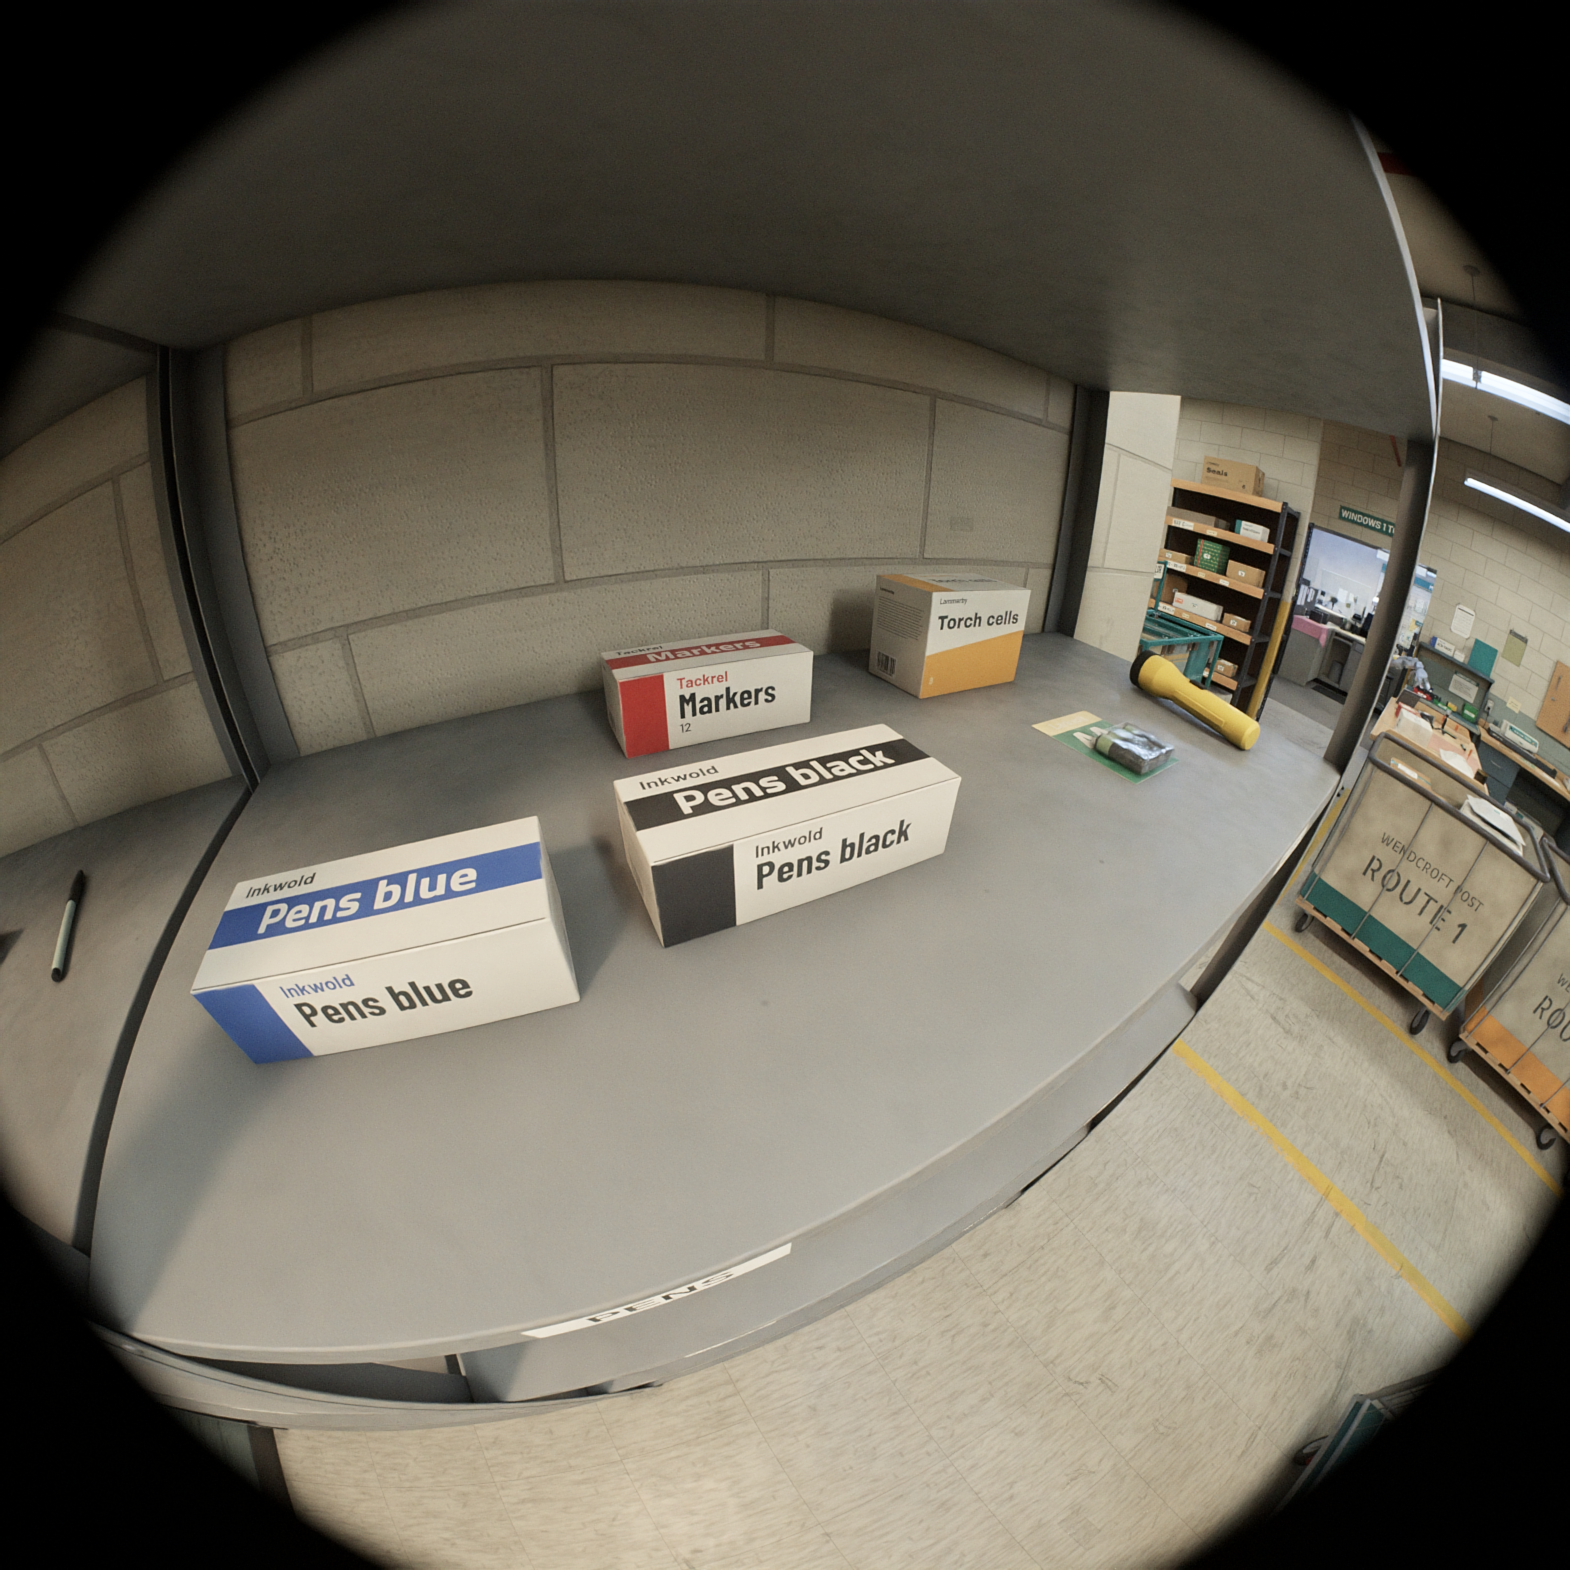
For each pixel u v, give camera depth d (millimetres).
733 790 254
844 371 444
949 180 163
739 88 101
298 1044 152
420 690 418
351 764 365
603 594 460
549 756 380
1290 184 67
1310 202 70
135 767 284
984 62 71
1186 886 267
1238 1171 1013
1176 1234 911
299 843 275
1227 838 307
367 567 347
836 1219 140
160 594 249
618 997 208
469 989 177
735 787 256
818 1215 137
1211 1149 1099
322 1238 100
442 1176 133
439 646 410
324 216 113
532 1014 197
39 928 148
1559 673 1477
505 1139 149
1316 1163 939
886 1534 388
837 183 180
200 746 321
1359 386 209
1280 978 1608
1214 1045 1412
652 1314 336
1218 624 3389
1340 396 246
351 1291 88
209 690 305
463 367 306
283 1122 130
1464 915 1009
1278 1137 1062
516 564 410
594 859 284
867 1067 185
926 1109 169
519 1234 122
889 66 83
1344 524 3294
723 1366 757
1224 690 3853
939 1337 805
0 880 160
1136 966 220
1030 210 176
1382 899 1371
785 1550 362
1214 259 157
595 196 180
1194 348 301
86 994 133
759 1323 336
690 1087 176
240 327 177
